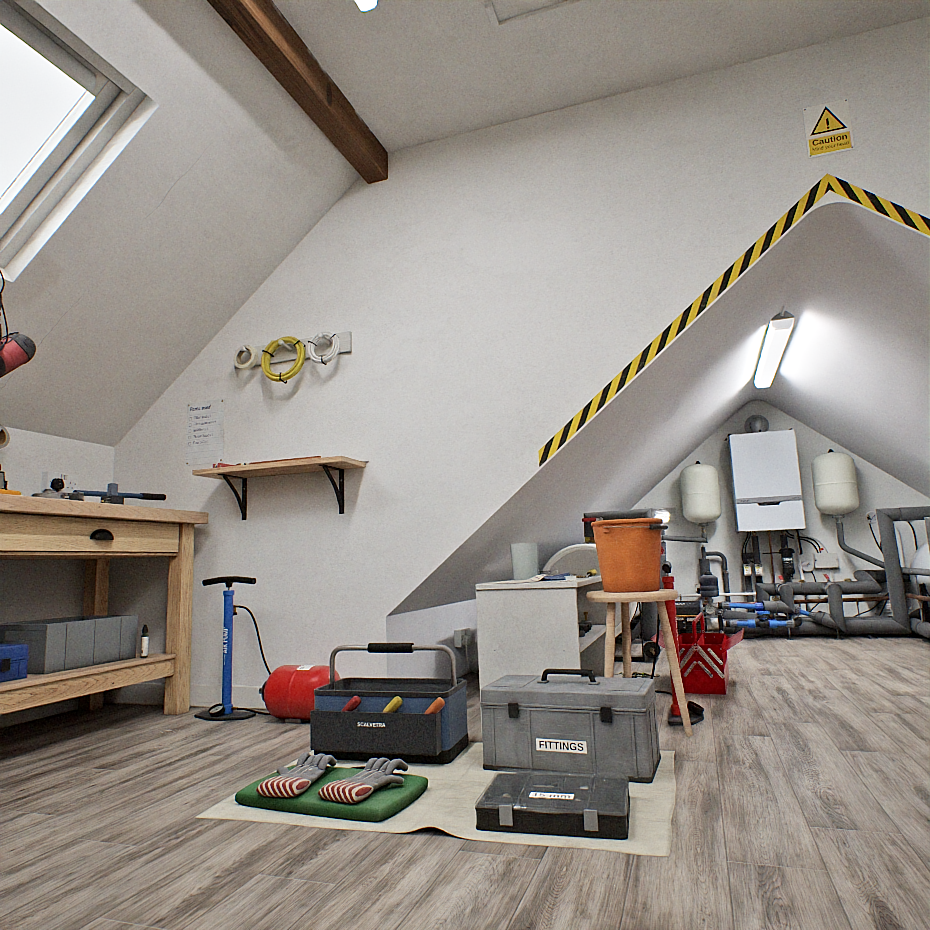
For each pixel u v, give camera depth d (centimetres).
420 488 266.8
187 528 284.6
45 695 219.8
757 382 438.4
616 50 239.2
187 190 246.0
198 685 287.3
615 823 135.4
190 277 276.4
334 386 286.2
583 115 265.3
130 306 267.5
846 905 107.0
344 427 281.9
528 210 267.6
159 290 271.0
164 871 128.2
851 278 273.5
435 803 159.4
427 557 261.9
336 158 280.5
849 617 453.8
